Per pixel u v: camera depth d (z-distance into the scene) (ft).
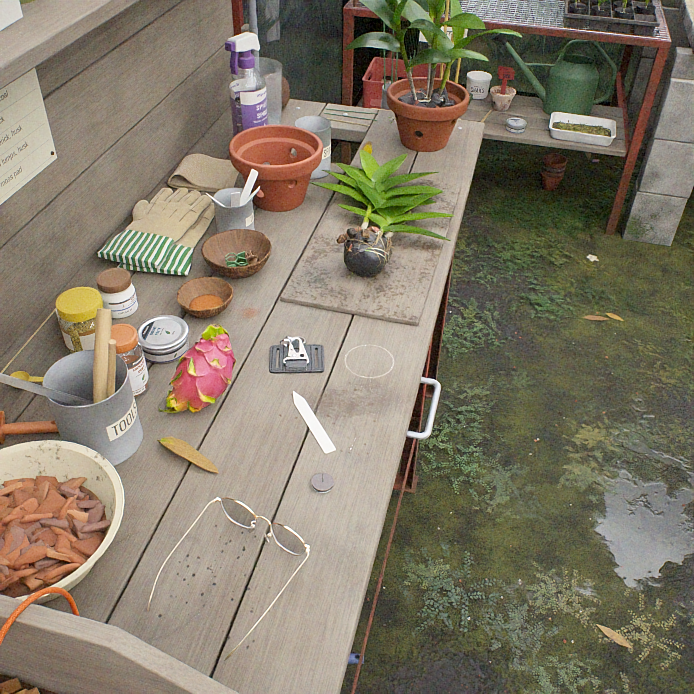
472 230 9.703
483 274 8.973
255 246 4.205
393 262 4.172
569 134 9.066
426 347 3.674
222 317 3.824
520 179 10.798
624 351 7.944
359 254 3.907
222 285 3.891
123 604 2.600
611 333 8.170
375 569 5.890
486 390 7.458
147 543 2.810
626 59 11.027
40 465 2.870
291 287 3.978
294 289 3.965
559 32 8.251
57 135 3.664
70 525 2.681
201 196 4.533
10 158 3.327
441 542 6.081
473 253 9.282
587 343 8.034
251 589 2.655
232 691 1.953
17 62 2.413
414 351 3.648
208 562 2.735
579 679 5.237
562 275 8.987
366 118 5.669
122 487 2.703
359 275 4.071
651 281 8.930
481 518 6.278
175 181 4.827
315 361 3.580
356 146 11.513
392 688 5.171
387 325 3.797
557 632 5.505
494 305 8.513
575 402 7.347
